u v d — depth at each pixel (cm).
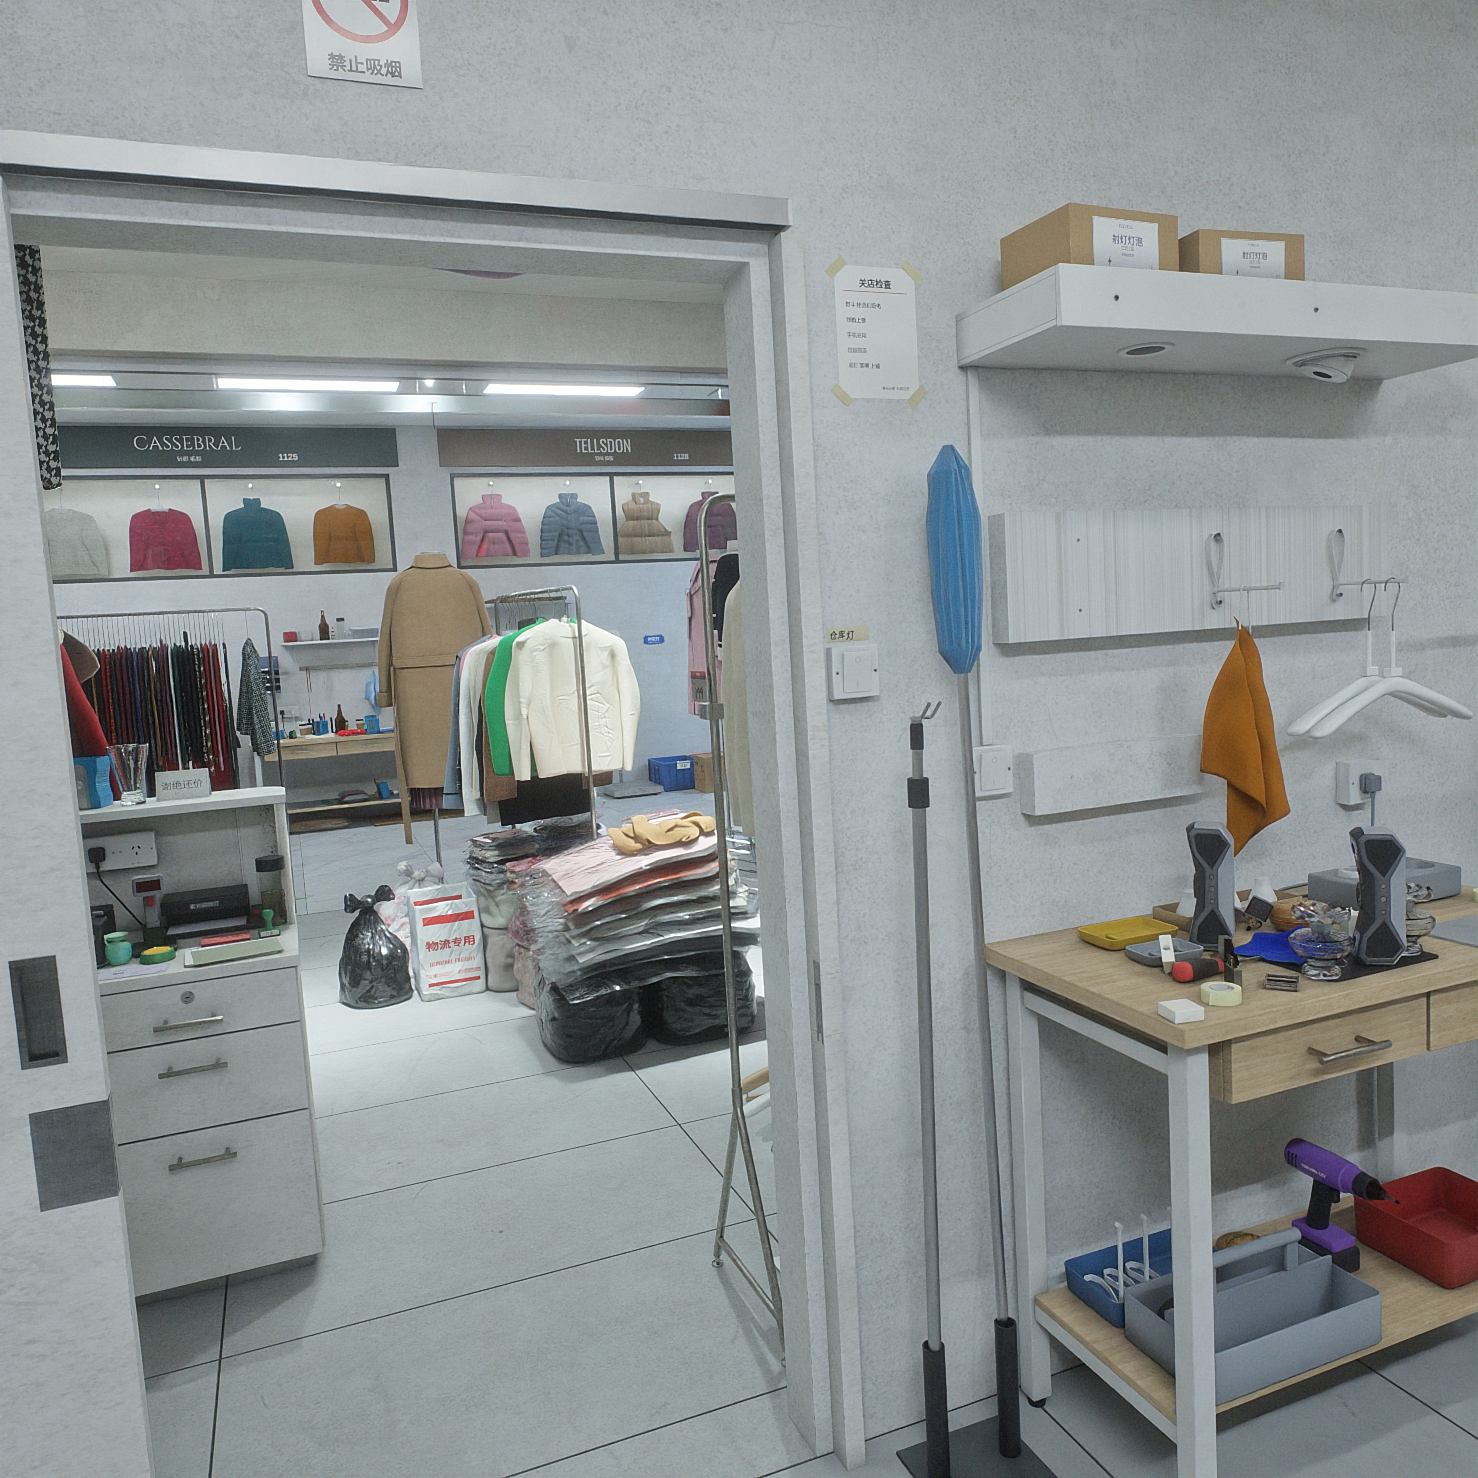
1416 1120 248.9
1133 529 204.3
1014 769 204.3
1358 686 215.4
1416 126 229.5
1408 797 241.4
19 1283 147.5
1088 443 205.5
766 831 194.3
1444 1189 223.5
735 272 184.5
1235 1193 230.7
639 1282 255.4
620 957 380.7
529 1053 400.5
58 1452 150.5
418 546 987.0
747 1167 233.9
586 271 179.5
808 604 181.5
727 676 254.3
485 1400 218.8
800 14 180.0
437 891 495.5
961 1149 205.5
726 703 255.1
